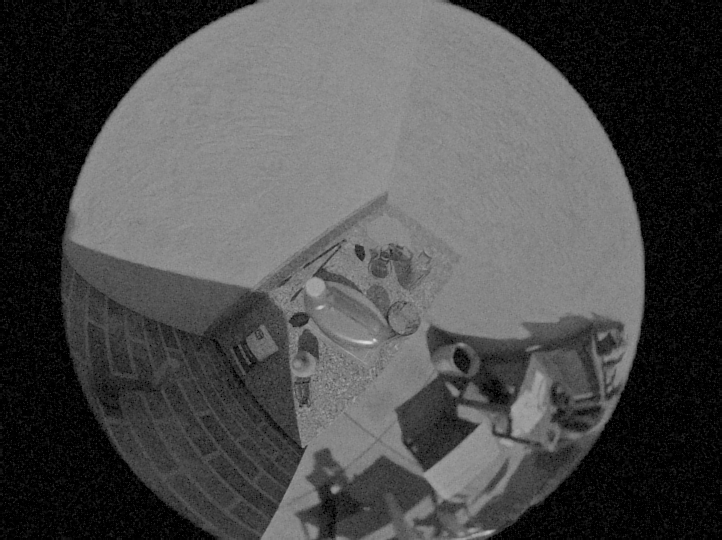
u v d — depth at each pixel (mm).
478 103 289
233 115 189
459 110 356
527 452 682
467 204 613
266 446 311
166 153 137
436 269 758
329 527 354
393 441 1027
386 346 594
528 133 236
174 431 124
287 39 99
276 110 242
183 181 203
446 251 813
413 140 577
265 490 158
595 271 228
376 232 829
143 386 111
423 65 279
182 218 247
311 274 712
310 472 851
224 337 561
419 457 738
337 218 736
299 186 461
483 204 555
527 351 706
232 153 250
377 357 574
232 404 361
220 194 293
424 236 848
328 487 773
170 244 251
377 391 1236
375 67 264
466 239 730
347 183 616
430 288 711
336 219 735
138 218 153
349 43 163
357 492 761
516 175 374
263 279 602
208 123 164
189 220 265
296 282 691
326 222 695
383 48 204
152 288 249
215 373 408
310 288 366
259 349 526
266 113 234
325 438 1027
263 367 529
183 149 161
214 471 120
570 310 397
